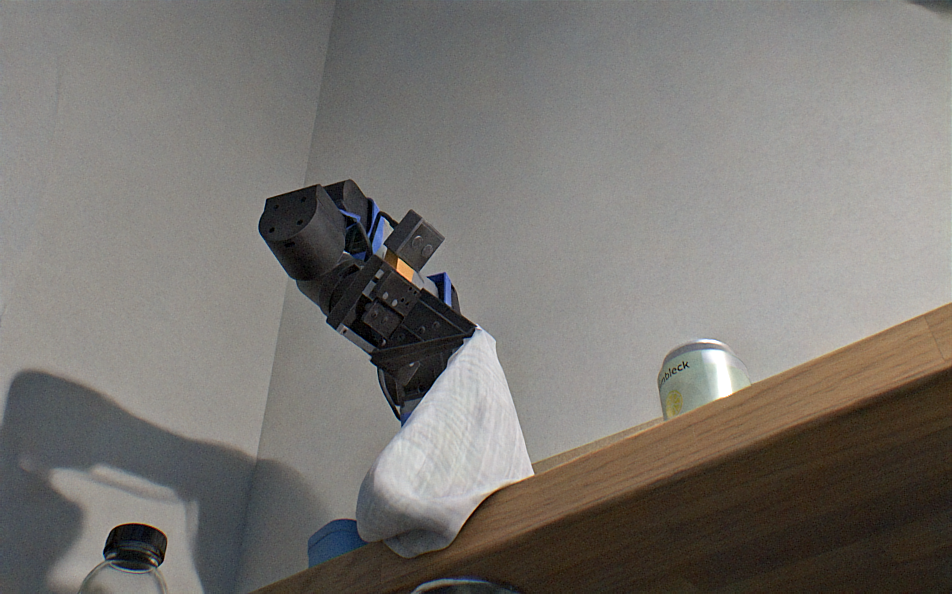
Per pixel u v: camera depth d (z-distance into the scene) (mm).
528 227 1553
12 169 1487
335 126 2154
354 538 858
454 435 748
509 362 1390
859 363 557
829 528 611
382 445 1435
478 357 833
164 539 967
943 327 541
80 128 1641
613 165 1527
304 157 2124
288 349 1726
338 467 1460
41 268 1439
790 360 1129
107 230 1577
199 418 1534
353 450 1465
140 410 1453
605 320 1334
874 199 1202
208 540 1434
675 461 586
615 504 595
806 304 1164
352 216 990
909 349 545
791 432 556
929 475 578
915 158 1204
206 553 1420
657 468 591
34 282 1418
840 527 610
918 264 1111
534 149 1673
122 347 1485
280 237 920
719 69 1523
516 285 1484
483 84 1903
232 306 1718
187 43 1994
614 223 1444
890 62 1327
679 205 1389
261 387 1675
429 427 729
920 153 1205
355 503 1393
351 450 1467
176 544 1388
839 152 1280
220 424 1562
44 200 1506
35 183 1509
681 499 592
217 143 1910
